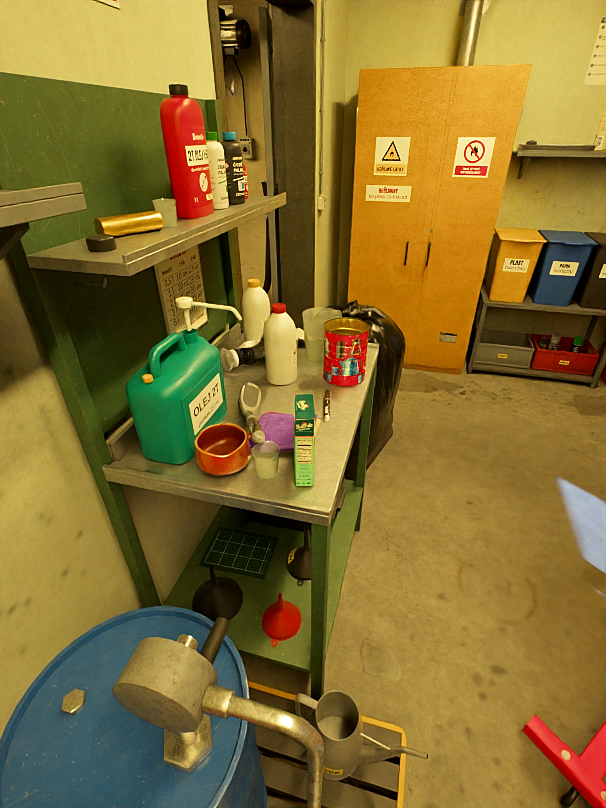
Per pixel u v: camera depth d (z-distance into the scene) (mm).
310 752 541
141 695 533
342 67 2679
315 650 1112
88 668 776
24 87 661
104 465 923
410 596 1671
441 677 1423
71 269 663
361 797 1053
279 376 1219
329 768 1040
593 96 2532
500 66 2195
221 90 1277
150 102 946
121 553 1132
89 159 804
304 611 1325
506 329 3393
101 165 835
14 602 818
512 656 1480
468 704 1356
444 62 2623
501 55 2539
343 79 2748
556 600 1658
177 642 560
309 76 2119
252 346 1297
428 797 1167
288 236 2572
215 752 672
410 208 2655
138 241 758
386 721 1317
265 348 1196
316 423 1064
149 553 1270
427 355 3151
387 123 2450
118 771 652
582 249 2618
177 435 897
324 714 1175
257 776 871
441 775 1207
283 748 1137
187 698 525
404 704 1356
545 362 3084
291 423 1032
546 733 1183
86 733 693
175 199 930
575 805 1153
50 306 734
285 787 1069
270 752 1143
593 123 2597
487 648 1503
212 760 663
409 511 2045
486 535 1924
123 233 785
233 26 2587
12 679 839
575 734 1289
